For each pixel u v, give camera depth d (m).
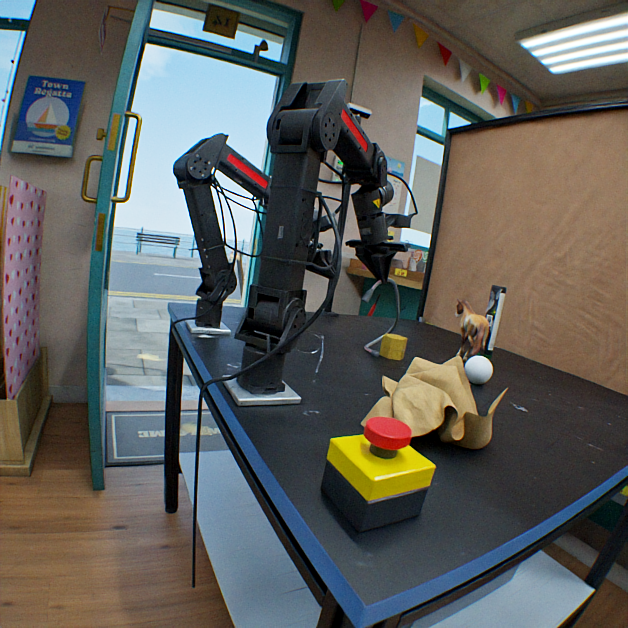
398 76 2.319
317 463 0.383
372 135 2.348
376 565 0.247
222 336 0.837
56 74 1.468
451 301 1.452
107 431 1.700
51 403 1.799
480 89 2.673
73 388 1.890
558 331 1.042
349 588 0.226
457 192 1.437
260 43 1.777
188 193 0.759
